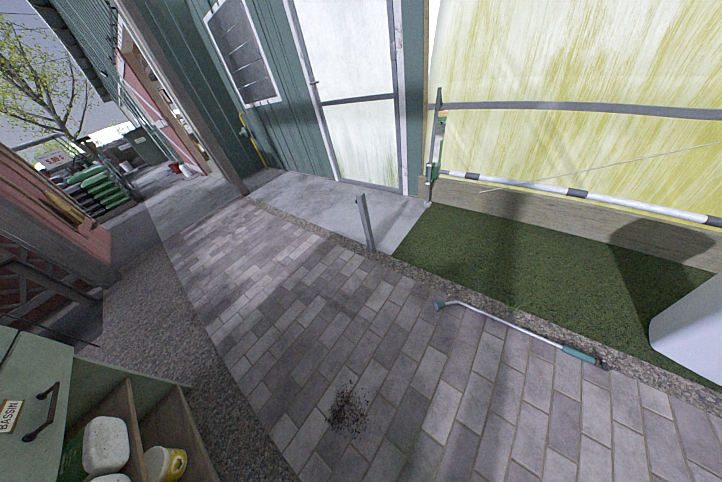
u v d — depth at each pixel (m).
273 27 1.487
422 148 1.475
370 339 0.937
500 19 0.913
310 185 2.419
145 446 0.640
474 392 0.715
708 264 0.818
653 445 0.496
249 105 2.419
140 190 4.044
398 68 1.186
